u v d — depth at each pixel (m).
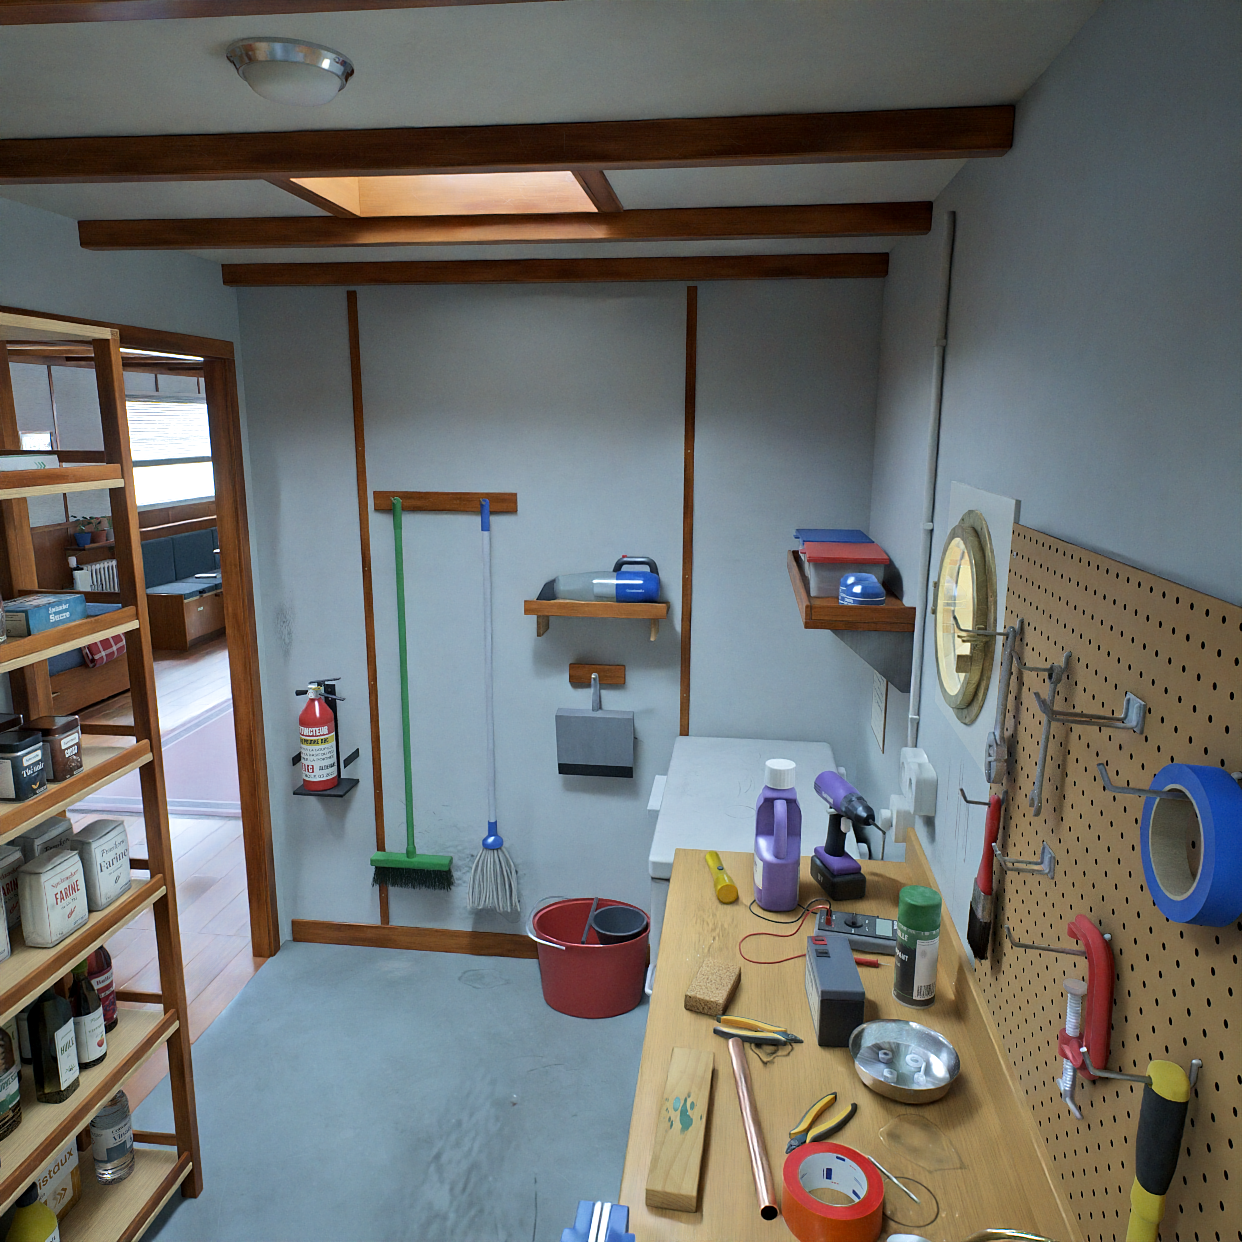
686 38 1.146
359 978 3.129
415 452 2.944
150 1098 2.584
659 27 1.114
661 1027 1.449
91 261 2.275
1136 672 0.847
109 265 2.339
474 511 2.939
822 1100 1.281
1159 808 0.719
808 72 1.257
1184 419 0.821
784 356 2.746
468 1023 2.898
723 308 2.741
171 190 1.926
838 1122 1.241
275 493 3.030
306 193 1.888
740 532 2.865
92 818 4.377
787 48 1.176
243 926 3.449
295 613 3.106
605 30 1.123
